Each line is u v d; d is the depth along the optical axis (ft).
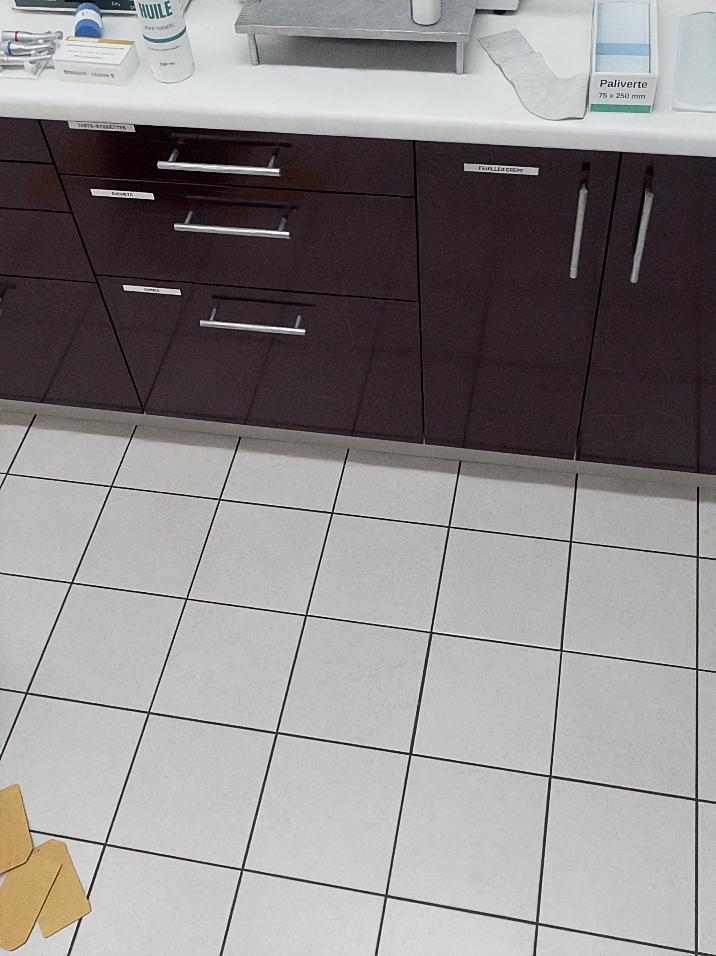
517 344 6.047
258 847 5.838
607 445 6.607
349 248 5.708
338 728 6.225
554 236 5.373
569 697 6.236
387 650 6.510
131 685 6.494
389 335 6.193
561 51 5.098
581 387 6.230
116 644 6.676
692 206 5.067
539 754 6.039
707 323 5.641
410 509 7.137
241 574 6.923
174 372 6.863
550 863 5.671
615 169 4.985
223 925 5.602
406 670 6.419
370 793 5.975
